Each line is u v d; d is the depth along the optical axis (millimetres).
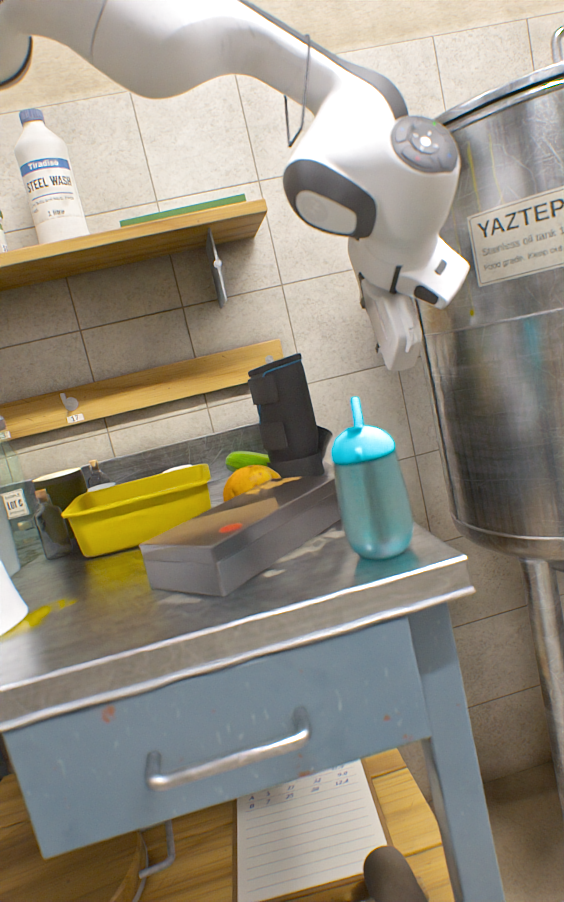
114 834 548
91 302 1170
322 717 563
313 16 1165
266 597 581
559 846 1231
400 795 919
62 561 880
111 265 1146
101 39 575
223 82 1156
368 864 753
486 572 1366
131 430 1212
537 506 839
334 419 1270
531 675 1417
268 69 667
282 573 633
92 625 611
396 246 669
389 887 707
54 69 1111
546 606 888
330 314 1241
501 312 801
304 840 871
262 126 1176
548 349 778
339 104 650
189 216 987
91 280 1165
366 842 843
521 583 1383
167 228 984
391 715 573
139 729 539
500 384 829
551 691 914
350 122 636
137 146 1147
